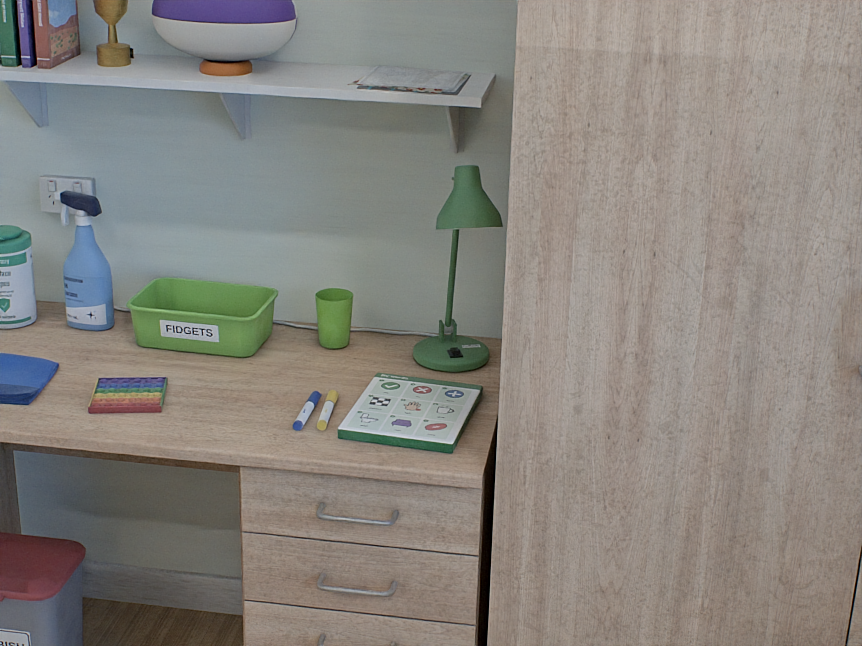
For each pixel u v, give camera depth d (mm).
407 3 2650
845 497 2208
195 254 2909
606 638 2371
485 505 2404
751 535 2258
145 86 2560
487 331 2870
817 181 2033
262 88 2527
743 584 2293
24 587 2713
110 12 2608
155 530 3175
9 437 2412
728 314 2128
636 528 2286
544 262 2144
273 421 2467
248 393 2573
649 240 2105
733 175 2049
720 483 2233
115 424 2439
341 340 2772
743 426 2191
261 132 2790
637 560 2307
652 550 2296
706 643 2344
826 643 2309
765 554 2267
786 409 2169
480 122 2713
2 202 2935
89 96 2818
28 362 2626
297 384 2616
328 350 2771
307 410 2476
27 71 2592
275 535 2426
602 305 2154
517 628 2392
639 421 2216
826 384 2144
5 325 2826
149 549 3197
